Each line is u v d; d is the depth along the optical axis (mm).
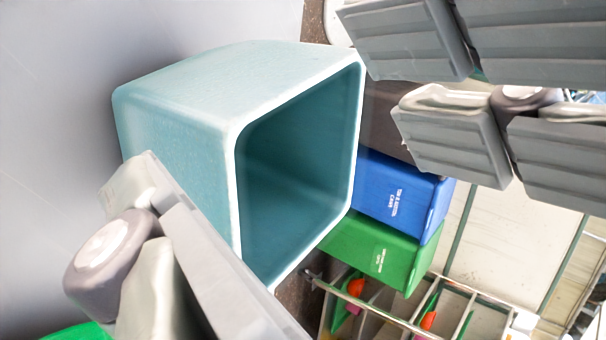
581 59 54
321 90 199
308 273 2276
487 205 2081
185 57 217
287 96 142
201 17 217
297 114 212
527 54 61
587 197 69
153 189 59
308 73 155
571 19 51
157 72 176
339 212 221
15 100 148
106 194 70
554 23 54
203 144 130
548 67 59
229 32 238
